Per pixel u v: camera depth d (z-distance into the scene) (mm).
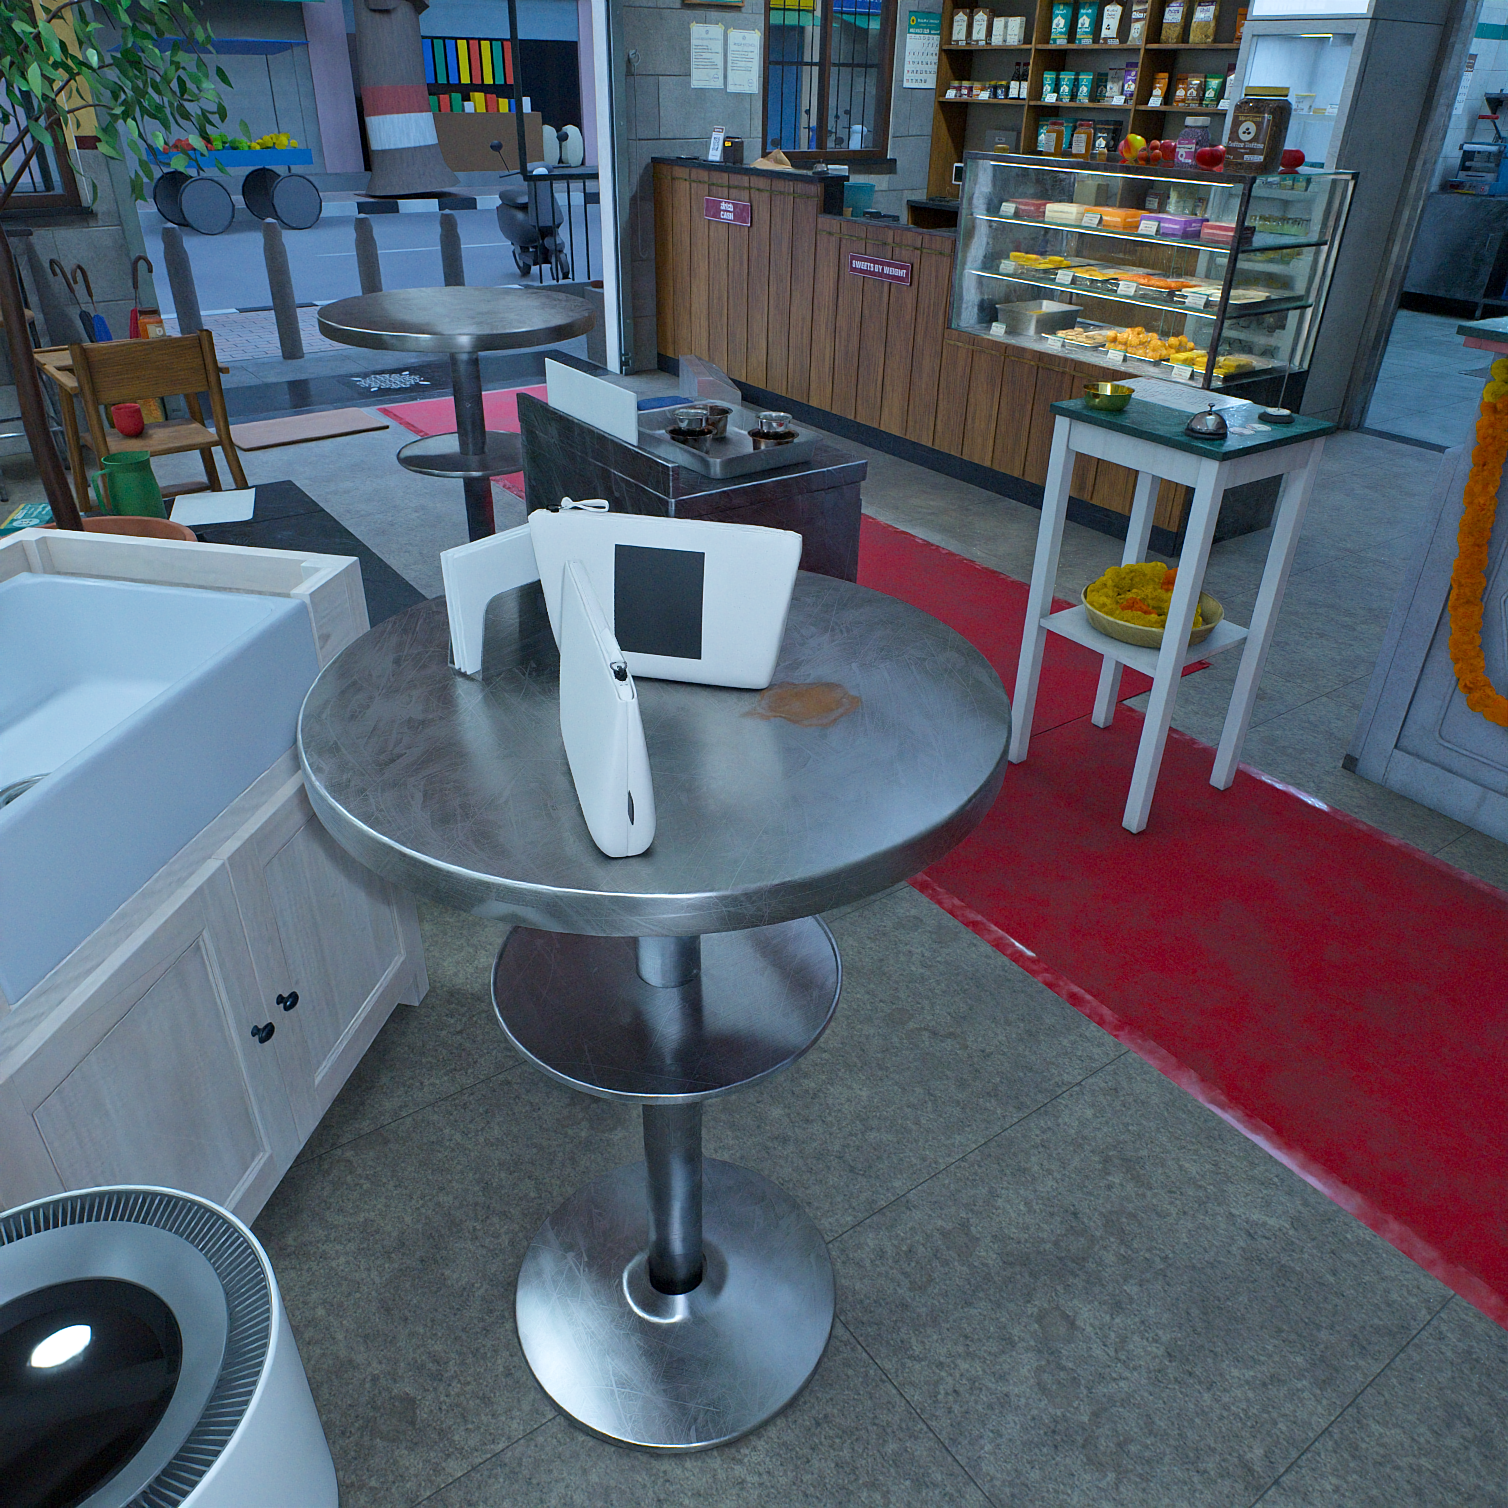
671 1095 1173
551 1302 1622
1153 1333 1627
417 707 1104
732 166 5724
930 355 5004
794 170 5528
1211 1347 1611
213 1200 1543
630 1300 1614
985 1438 1497
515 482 4916
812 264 5457
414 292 3145
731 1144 1903
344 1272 1686
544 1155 1877
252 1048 1581
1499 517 2531
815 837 929
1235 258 3771
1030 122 6713
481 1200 1799
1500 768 2673
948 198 7300
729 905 874
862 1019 2162
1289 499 2506
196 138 2178
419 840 914
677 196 6197
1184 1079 2041
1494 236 8576
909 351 5096
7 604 1652
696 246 6184
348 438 5468
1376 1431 1512
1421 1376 1578
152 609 1669
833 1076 2037
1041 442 4639
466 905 896
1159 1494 1440
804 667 1194
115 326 5167
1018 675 2860
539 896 869
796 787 993
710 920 878
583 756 902
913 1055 2085
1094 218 4234
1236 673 3463
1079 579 4092
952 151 7414
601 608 919
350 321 2771
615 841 880
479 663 1162
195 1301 621
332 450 5292
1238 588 4049
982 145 7326
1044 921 2417
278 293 6726
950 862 2593
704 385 5712
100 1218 670
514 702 1117
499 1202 1797
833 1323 1612
